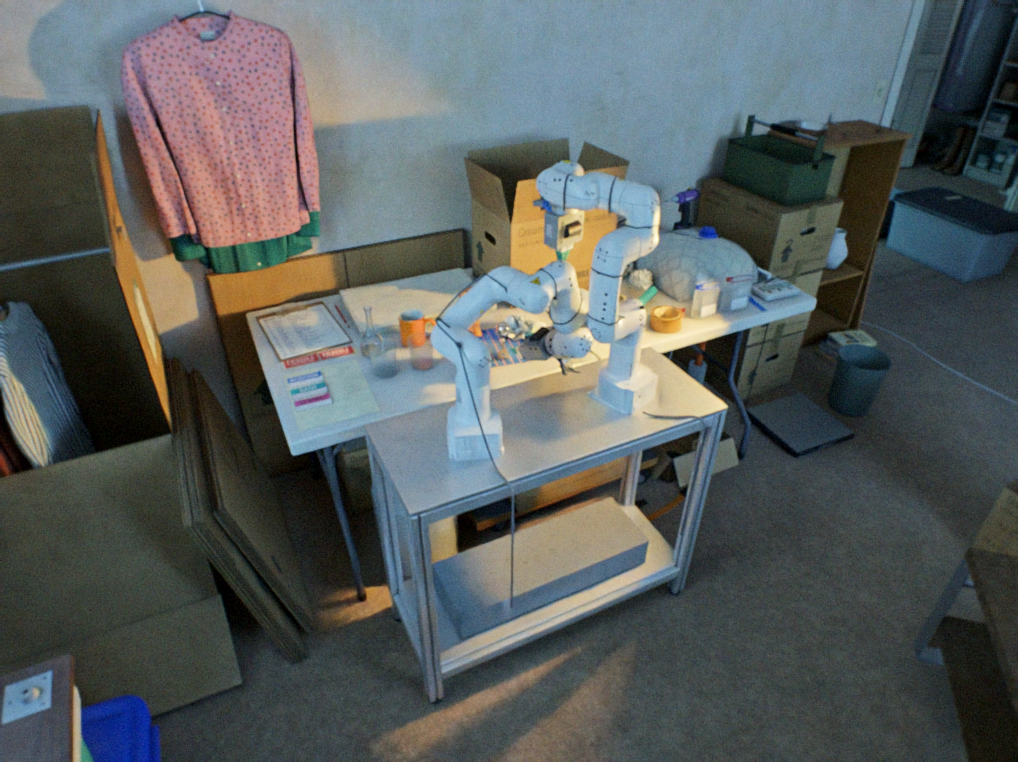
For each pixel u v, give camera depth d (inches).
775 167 102.69
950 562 90.19
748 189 108.75
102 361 84.69
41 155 70.85
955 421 116.66
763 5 103.74
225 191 78.28
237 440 89.91
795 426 112.59
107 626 72.46
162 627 74.05
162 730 70.51
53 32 67.16
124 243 72.54
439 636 73.98
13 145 69.29
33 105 69.54
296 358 78.48
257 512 80.23
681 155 111.69
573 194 60.23
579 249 89.02
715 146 113.94
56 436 73.52
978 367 131.40
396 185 92.46
